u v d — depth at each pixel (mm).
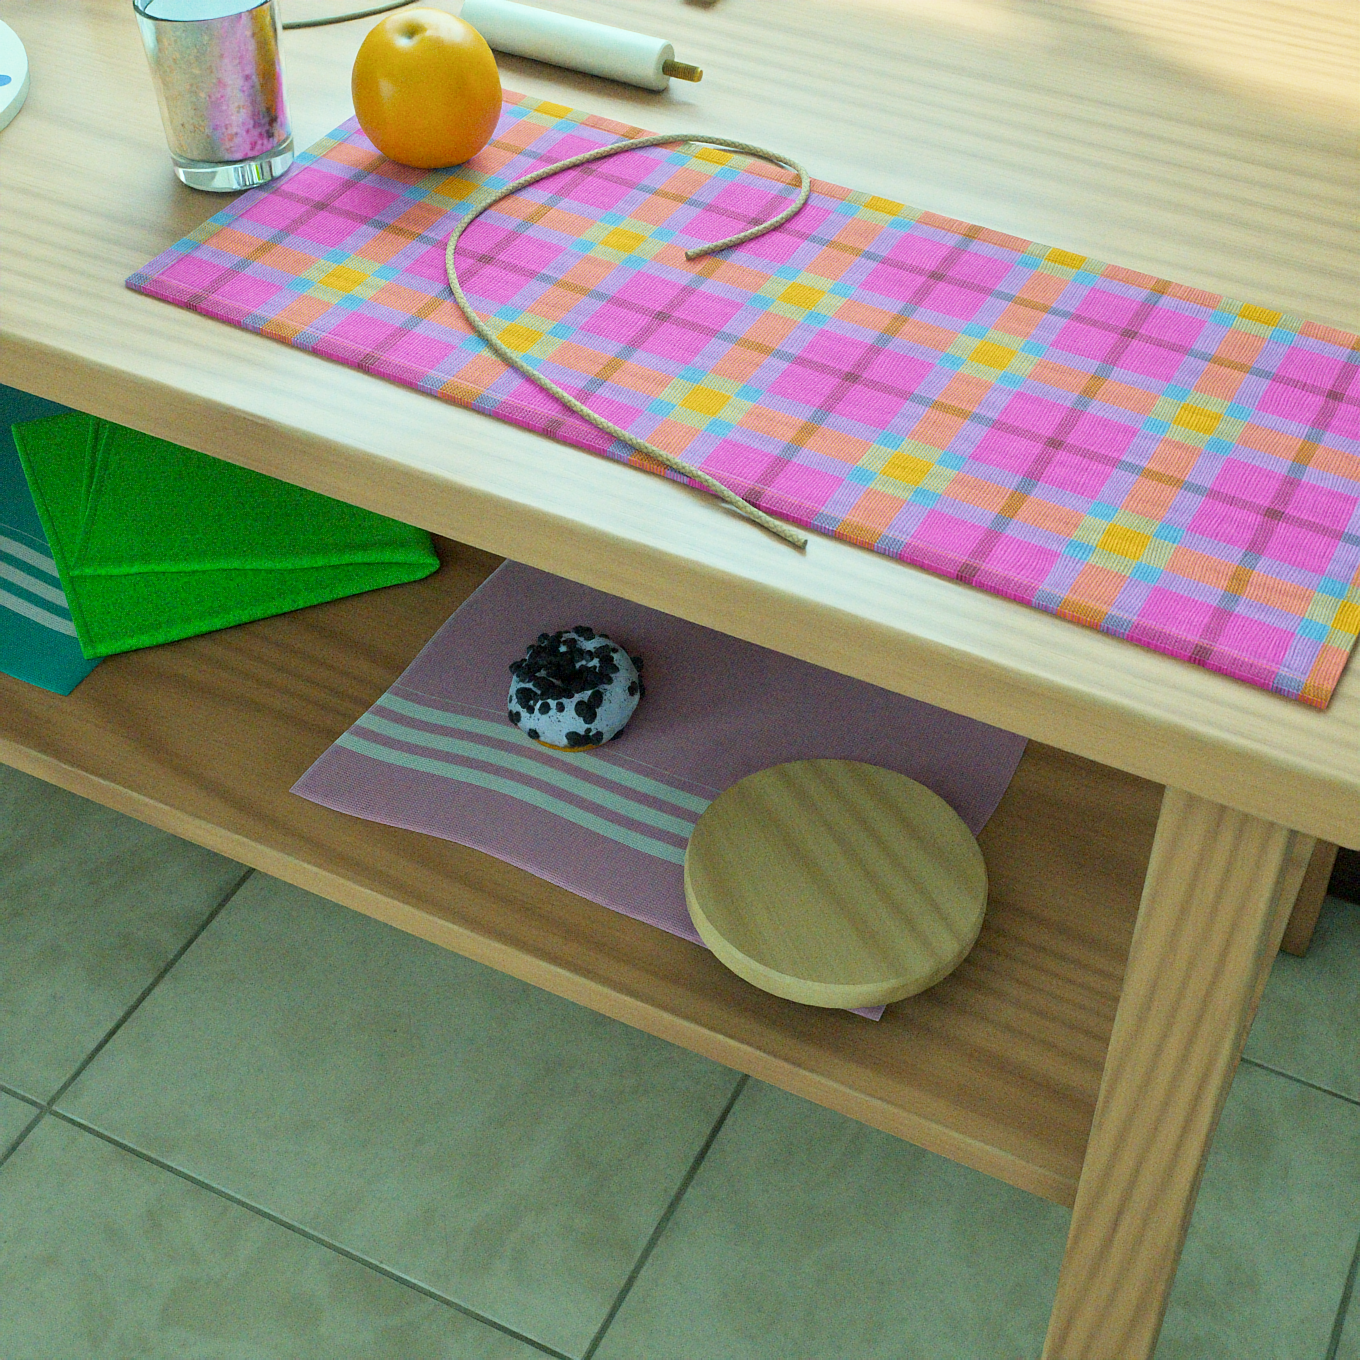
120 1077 1572
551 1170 1520
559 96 1065
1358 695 744
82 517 1350
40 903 1697
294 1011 1622
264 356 886
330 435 845
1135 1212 922
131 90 1059
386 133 968
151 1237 1471
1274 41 1131
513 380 871
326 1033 1607
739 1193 1509
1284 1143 1552
